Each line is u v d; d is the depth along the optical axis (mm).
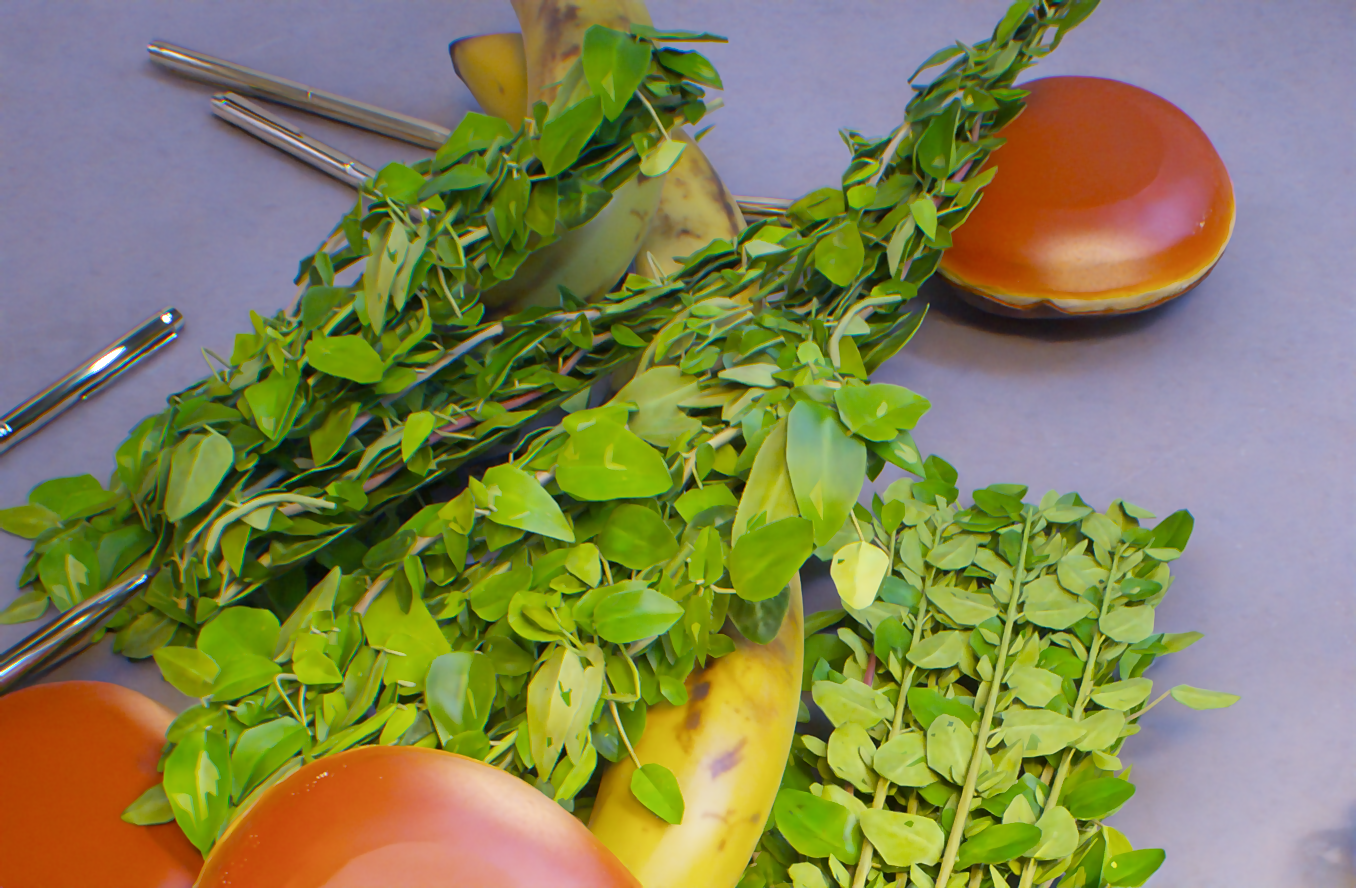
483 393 496
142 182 687
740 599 453
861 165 564
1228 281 653
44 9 749
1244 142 697
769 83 719
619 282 654
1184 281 611
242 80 709
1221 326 640
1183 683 552
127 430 614
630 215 581
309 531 489
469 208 508
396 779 394
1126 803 528
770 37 736
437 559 466
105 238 669
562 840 401
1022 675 517
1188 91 714
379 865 388
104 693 483
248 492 512
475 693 444
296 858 387
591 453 449
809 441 435
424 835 391
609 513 462
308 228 672
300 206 679
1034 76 720
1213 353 632
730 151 695
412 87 719
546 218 510
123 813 464
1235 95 713
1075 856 494
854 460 437
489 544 452
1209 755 538
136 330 629
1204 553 581
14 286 655
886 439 438
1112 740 500
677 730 447
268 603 562
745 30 738
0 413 619
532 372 501
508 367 493
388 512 579
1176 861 517
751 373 455
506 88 655
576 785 443
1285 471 601
